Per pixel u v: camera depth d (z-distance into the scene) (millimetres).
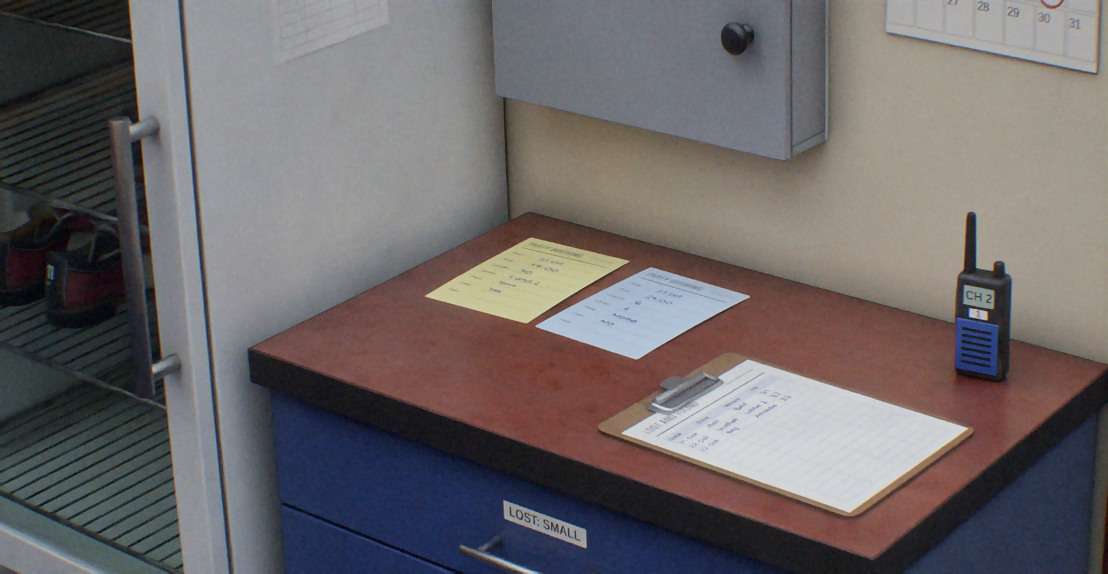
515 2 2738
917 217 2579
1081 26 2370
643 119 2667
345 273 2743
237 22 2521
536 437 2363
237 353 2623
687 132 2632
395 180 2782
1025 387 2426
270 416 2687
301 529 2658
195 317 2562
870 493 2217
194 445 2614
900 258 2610
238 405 2641
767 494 2232
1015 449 2308
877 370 2479
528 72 2758
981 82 2474
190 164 2510
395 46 2734
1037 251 2491
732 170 2726
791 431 2345
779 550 2178
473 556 2418
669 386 2429
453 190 2871
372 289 2732
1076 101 2405
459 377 2501
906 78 2534
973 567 2297
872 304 2641
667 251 2808
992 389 2425
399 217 2801
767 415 2381
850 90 2586
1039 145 2450
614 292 2695
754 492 2237
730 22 2547
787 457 2293
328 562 2645
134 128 2463
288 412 2611
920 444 2307
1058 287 2487
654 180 2806
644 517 2277
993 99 2470
